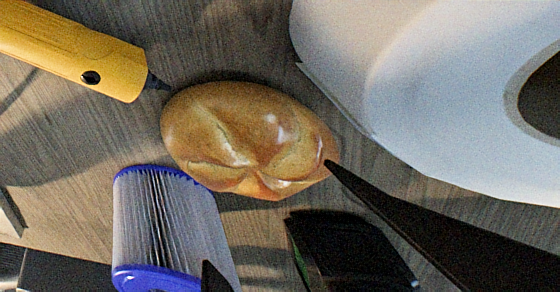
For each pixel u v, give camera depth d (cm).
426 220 6.0
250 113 14.4
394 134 10.3
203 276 10.6
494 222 17.2
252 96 14.8
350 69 10.4
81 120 23.9
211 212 21.5
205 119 15.6
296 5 13.4
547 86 10.6
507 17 7.5
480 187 10.5
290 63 15.5
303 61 14.6
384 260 17.7
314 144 13.8
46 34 14.8
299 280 27.4
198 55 17.0
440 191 17.1
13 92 24.6
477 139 9.5
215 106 15.3
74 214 34.6
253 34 15.2
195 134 15.9
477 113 9.1
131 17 16.9
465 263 5.0
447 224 5.6
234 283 17.8
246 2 14.4
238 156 15.4
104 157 25.9
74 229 37.1
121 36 17.9
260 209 23.2
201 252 18.4
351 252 18.9
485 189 10.5
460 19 7.8
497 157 9.7
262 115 14.1
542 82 10.8
